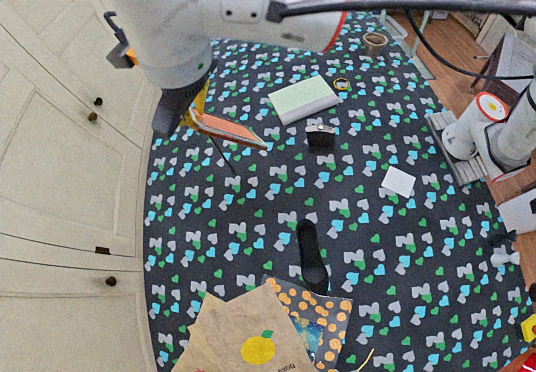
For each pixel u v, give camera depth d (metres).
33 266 0.236
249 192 0.686
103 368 0.293
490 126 0.504
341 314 0.505
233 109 0.843
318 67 0.944
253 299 0.537
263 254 0.599
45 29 0.311
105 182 0.578
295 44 0.162
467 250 0.585
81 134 0.493
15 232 0.214
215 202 0.670
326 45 0.162
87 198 0.481
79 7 0.433
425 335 0.480
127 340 0.426
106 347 0.342
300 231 0.558
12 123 0.238
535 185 1.355
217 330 0.489
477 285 0.532
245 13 0.122
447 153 0.722
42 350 0.167
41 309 0.216
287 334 0.492
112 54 0.172
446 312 0.506
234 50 1.035
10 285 0.162
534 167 1.688
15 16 0.196
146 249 0.589
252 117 0.821
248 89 0.892
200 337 0.475
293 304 0.534
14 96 0.240
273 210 0.660
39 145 0.326
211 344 0.467
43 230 0.294
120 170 0.667
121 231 0.593
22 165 0.267
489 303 0.502
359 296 0.544
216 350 0.460
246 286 0.556
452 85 2.155
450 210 0.646
